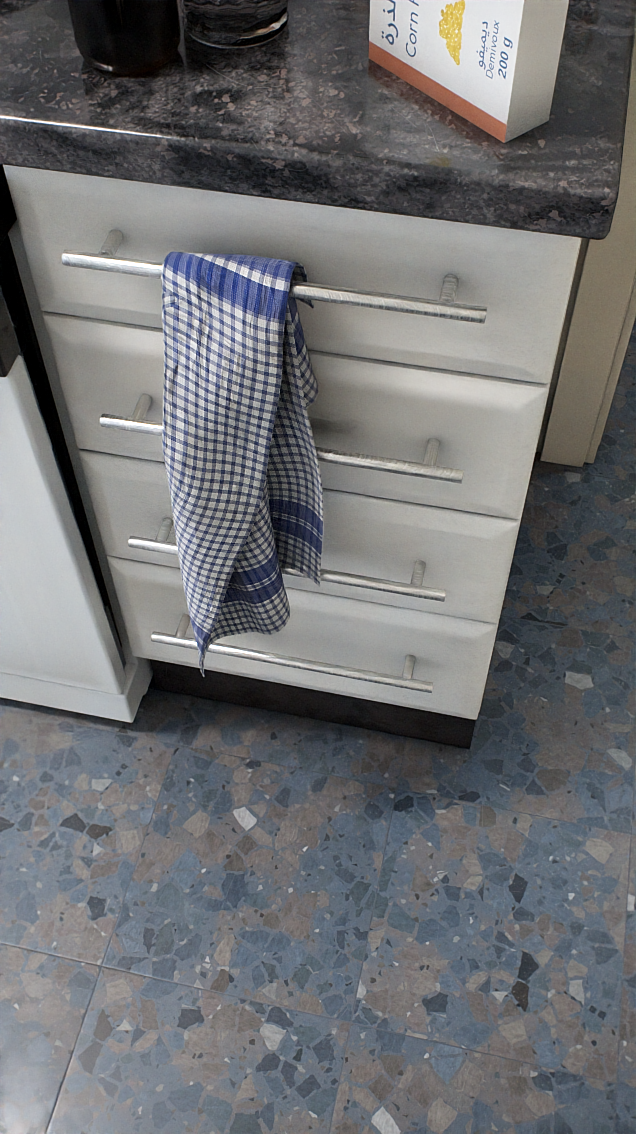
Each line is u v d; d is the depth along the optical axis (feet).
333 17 2.765
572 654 5.134
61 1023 4.176
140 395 3.260
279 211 2.648
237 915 4.417
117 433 3.420
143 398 3.237
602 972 4.272
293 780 4.765
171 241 2.785
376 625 3.943
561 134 2.451
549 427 5.644
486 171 2.372
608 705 4.971
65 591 3.979
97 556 4.143
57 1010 4.205
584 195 2.346
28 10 2.798
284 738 4.886
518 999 4.215
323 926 4.388
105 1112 3.992
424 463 3.083
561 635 5.197
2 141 2.559
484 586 3.626
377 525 3.496
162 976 4.277
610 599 5.317
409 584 3.531
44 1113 3.992
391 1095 4.018
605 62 2.629
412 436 3.148
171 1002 4.219
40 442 3.342
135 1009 4.205
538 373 2.878
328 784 4.752
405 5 2.455
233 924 4.395
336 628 4.014
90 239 2.837
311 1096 4.018
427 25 2.433
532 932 4.367
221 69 2.624
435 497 3.334
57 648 4.364
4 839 4.616
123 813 4.681
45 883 4.502
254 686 4.816
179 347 2.793
